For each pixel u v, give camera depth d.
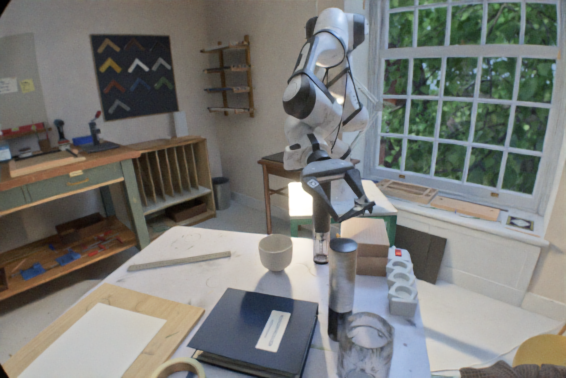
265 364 0.490
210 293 0.729
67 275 1.991
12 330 1.434
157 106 2.574
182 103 2.766
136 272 0.818
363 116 1.124
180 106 2.758
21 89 1.773
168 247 0.947
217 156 3.200
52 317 1.580
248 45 2.427
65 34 1.914
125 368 0.502
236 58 2.593
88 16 1.997
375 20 2.020
